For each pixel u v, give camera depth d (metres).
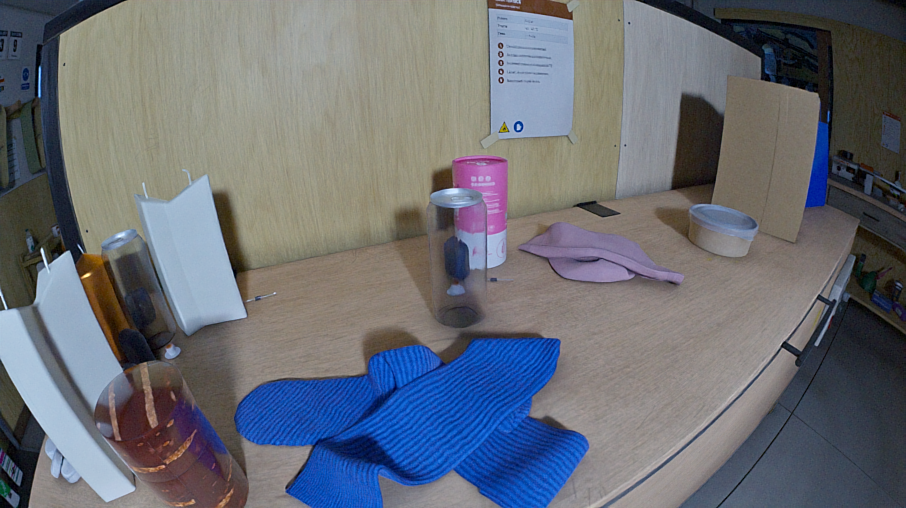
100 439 0.169
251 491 0.220
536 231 0.697
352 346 0.399
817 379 1.179
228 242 0.568
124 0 0.321
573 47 0.690
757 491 0.807
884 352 1.084
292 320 0.445
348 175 0.618
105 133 0.397
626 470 0.236
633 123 0.845
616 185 0.899
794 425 1.002
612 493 0.220
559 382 0.337
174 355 0.361
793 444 0.919
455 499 0.229
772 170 0.609
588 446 0.249
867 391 0.929
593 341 0.390
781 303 0.410
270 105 0.518
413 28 0.562
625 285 0.498
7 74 0.665
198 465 0.170
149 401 0.156
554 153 0.778
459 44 0.605
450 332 0.421
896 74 0.871
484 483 0.232
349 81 0.557
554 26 0.654
